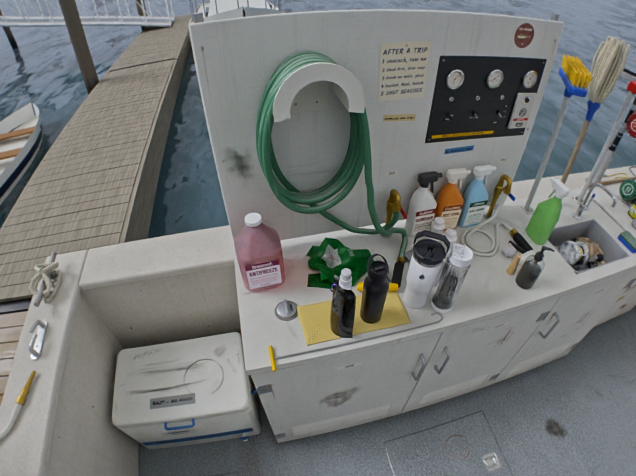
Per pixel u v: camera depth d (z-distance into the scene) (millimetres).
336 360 1049
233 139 994
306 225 1284
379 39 884
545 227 1246
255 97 925
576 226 1413
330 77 764
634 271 1251
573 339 1614
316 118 1008
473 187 1266
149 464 1477
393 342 1053
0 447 814
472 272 1219
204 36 787
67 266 1367
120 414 1302
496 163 1282
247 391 1411
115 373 1440
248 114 953
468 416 1643
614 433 1466
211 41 799
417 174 1235
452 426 1612
